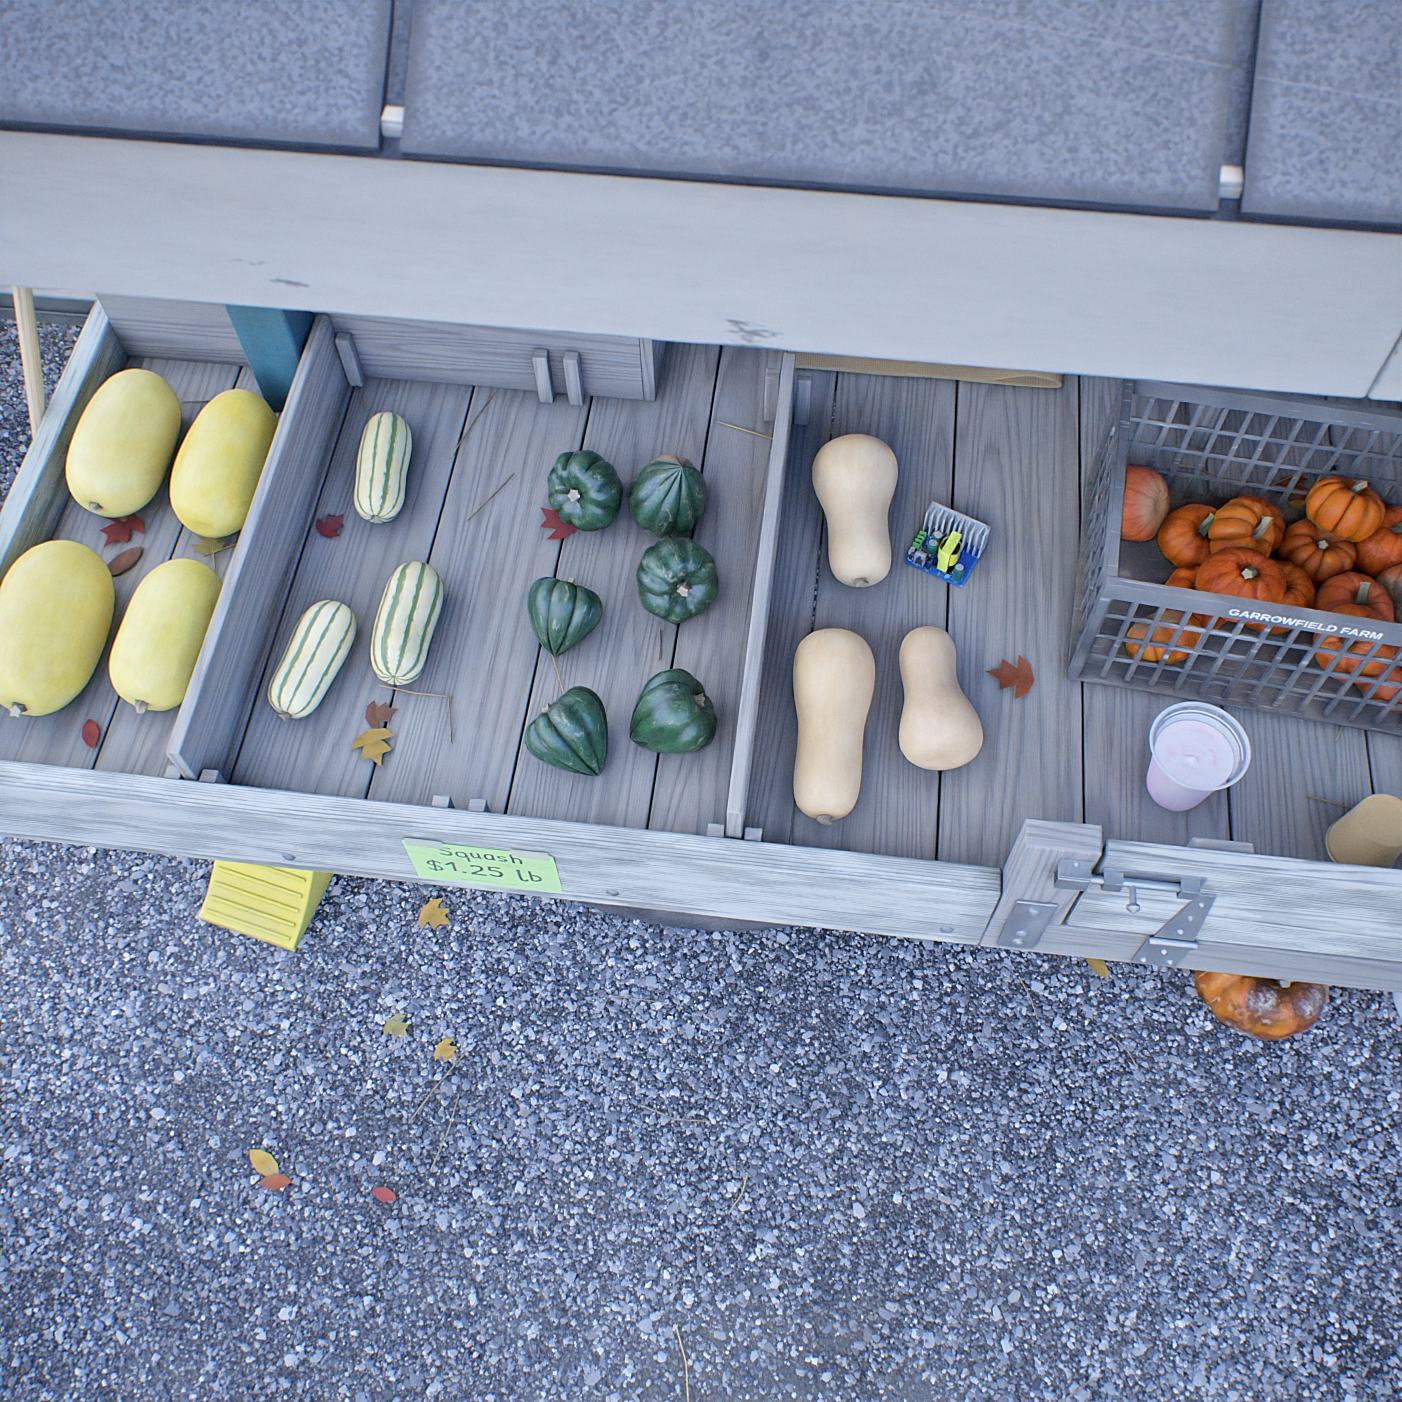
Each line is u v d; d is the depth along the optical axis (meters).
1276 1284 2.311
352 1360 2.275
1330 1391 2.234
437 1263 2.345
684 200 0.530
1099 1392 2.237
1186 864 1.590
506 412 2.218
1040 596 2.034
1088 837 1.605
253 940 2.623
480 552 2.087
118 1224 2.382
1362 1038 2.507
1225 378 0.575
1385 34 0.489
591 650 2.001
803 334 0.583
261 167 0.541
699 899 1.866
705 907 1.888
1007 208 0.515
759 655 1.829
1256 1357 2.255
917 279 0.550
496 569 2.072
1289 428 2.180
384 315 0.604
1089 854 1.598
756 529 2.100
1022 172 0.496
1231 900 1.660
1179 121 0.492
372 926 2.631
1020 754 1.910
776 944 2.602
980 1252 2.342
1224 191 0.497
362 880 2.681
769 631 2.012
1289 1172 2.397
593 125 0.508
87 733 1.940
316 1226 2.376
